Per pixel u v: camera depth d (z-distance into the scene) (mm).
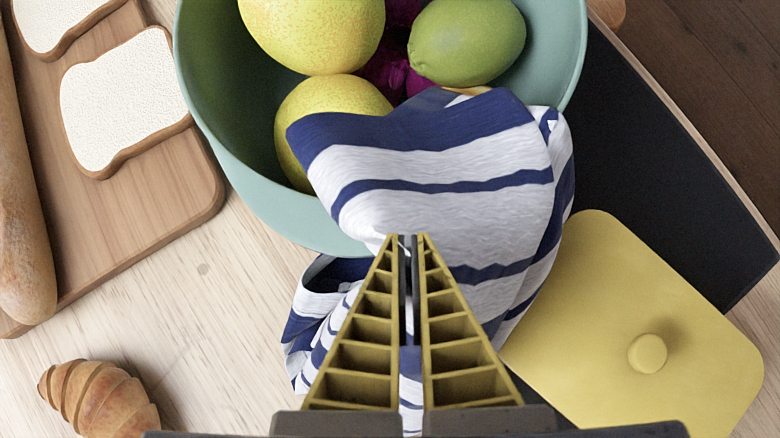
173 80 387
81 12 404
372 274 159
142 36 396
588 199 387
